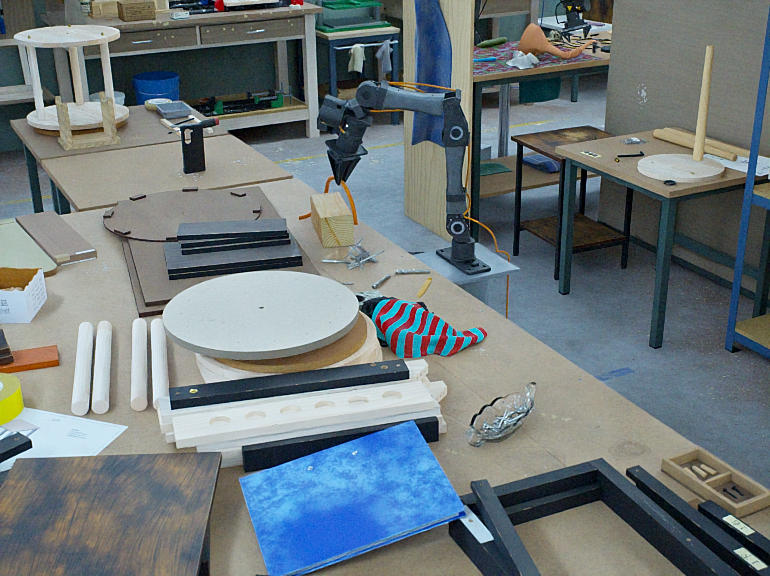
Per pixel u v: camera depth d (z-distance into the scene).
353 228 3.004
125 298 2.568
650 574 1.588
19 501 1.699
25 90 6.050
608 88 4.732
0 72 6.245
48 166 3.614
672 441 1.932
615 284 4.429
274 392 1.954
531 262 4.670
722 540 1.619
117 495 1.709
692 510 1.690
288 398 1.961
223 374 2.070
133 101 6.661
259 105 6.482
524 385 2.134
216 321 2.104
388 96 2.735
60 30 4.045
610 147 4.098
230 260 2.643
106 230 3.016
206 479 1.747
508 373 2.182
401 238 4.973
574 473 1.742
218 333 2.052
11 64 6.258
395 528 1.614
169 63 6.682
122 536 1.609
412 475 1.712
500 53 4.935
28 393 2.135
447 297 2.546
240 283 2.281
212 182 3.424
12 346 2.334
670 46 4.330
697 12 4.160
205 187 3.376
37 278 2.505
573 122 6.914
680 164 3.812
